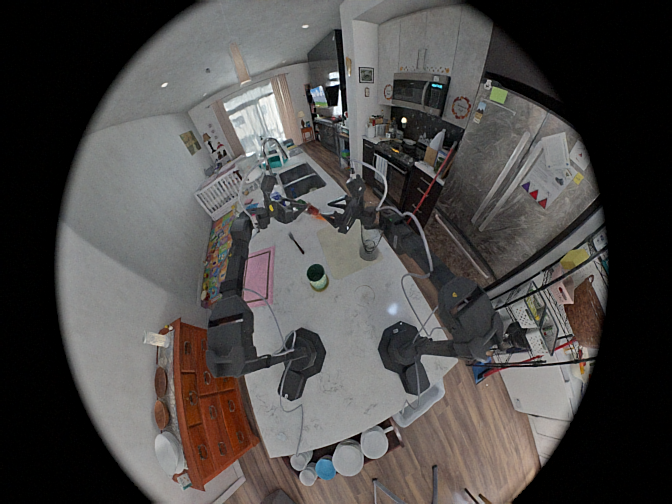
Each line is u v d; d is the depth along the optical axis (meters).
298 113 3.440
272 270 0.770
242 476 0.640
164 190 1.361
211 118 2.439
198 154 2.498
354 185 0.309
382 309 0.604
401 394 0.426
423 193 1.329
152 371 0.550
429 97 0.758
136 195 0.815
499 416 0.583
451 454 0.588
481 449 0.483
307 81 2.811
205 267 2.164
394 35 0.513
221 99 2.161
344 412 0.426
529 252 0.426
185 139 1.900
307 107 3.549
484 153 0.502
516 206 0.439
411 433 0.826
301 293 0.690
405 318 0.568
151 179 1.064
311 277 0.684
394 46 0.621
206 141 2.858
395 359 0.448
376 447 0.436
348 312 0.620
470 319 0.148
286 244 0.849
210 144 2.921
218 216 2.813
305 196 1.062
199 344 0.936
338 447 0.454
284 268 0.770
